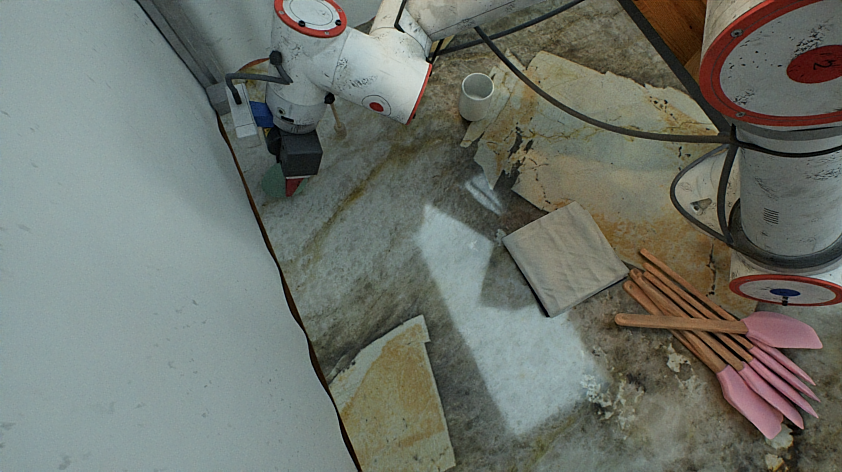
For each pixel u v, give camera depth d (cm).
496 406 64.5
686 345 66.7
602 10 86.6
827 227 42.5
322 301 68.9
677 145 77.8
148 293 27.8
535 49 83.7
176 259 35.6
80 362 20.0
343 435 128.8
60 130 26.7
